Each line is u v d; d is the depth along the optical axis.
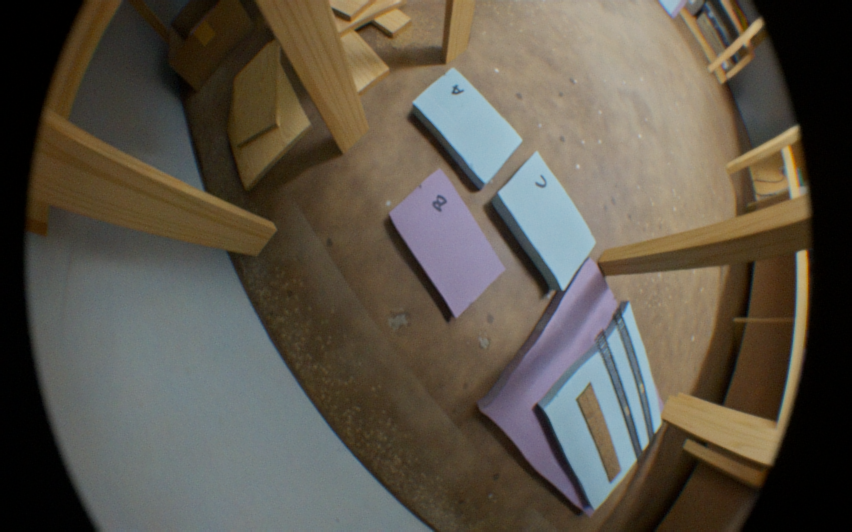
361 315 0.467
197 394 0.209
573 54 0.519
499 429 0.446
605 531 0.399
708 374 0.431
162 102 0.384
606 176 0.488
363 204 0.484
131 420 0.092
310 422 0.394
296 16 0.195
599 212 0.481
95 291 0.098
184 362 0.215
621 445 0.369
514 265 0.473
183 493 0.106
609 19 0.542
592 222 0.479
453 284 0.441
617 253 0.415
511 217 0.443
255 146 0.482
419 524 0.402
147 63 0.315
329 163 0.492
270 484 0.224
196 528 0.091
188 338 0.244
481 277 0.442
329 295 0.470
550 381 0.417
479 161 0.451
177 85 0.507
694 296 0.460
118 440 0.062
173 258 0.282
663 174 0.491
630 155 0.494
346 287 0.472
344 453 0.411
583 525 0.409
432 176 0.457
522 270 0.472
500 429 0.446
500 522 0.423
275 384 0.378
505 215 0.461
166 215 0.208
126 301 0.151
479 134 0.455
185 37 0.491
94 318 0.087
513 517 0.424
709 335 0.445
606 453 0.365
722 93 0.559
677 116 0.512
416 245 0.447
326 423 0.433
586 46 0.523
